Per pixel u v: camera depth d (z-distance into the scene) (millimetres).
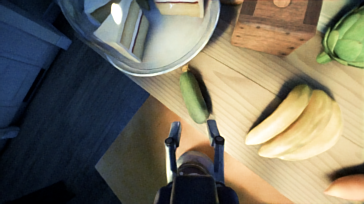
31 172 1436
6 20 1008
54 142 1394
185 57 211
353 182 195
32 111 1551
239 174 413
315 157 238
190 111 266
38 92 1563
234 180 415
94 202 1181
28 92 1525
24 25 1112
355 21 157
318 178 233
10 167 1544
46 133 1442
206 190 52
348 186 194
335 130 177
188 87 268
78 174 1262
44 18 1560
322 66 252
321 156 236
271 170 254
